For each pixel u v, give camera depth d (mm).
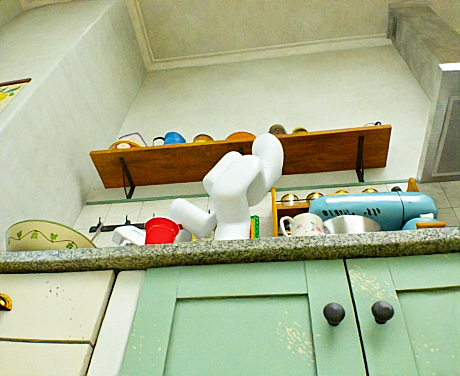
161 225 866
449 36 2071
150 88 2643
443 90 1314
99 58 2086
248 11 2597
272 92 2362
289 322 643
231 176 1045
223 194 1005
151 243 834
